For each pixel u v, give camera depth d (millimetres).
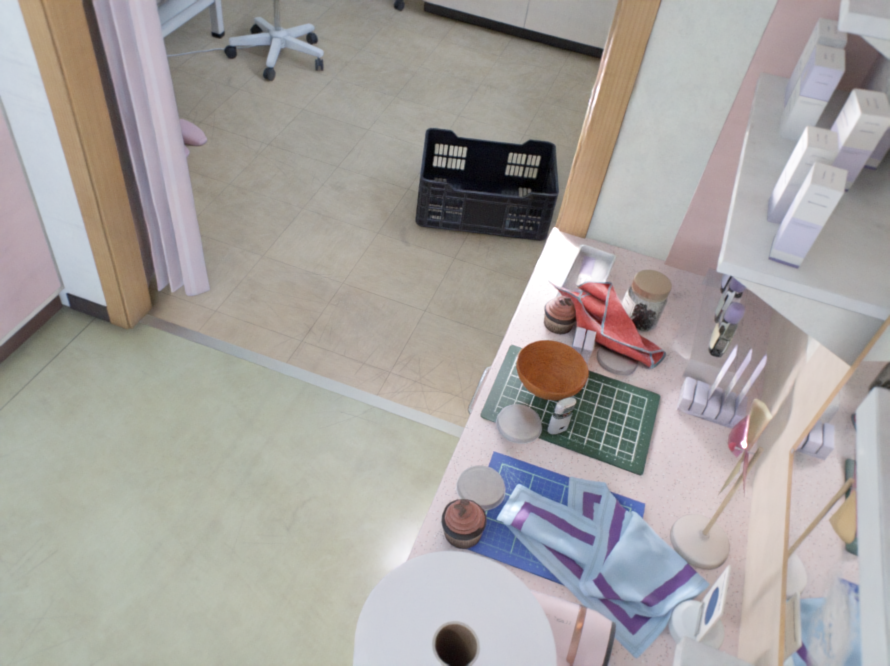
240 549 2031
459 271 2838
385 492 2181
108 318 2496
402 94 3624
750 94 1349
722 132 1407
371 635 843
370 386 2432
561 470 1253
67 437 2211
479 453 1259
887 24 758
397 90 3643
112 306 2440
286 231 2894
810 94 1134
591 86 3837
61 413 2263
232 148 3207
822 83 1120
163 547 2017
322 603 1955
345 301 2676
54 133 2043
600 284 1524
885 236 1040
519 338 1443
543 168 3149
